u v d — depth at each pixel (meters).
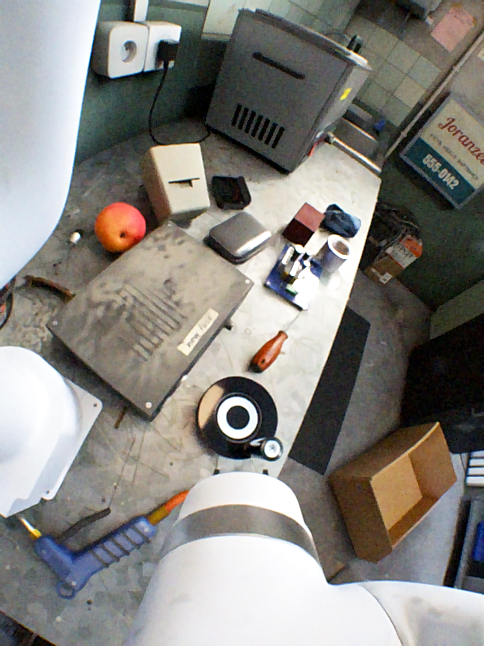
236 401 0.313
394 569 1.037
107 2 0.210
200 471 0.284
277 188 0.576
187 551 0.078
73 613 0.160
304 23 0.655
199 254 0.333
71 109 0.057
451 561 1.149
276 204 0.545
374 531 0.907
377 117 1.283
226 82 0.476
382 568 1.024
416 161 1.310
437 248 1.716
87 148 0.407
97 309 0.256
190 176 0.360
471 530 1.169
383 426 1.412
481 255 1.549
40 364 0.203
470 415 1.082
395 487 1.259
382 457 1.102
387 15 0.810
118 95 0.375
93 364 0.233
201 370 0.338
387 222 1.575
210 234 0.408
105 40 0.242
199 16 0.355
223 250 0.409
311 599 0.058
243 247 0.417
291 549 0.082
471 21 0.645
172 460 0.278
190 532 0.089
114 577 0.196
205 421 0.283
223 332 0.372
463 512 1.346
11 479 0.153
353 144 1.146
